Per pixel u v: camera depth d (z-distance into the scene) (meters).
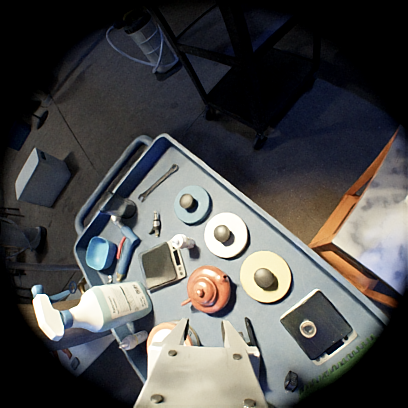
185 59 1.091
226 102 1.306
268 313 0.394
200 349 0.127
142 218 0.585
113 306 0.389
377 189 0.418
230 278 0.443
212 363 0.110
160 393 0.079
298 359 0.348
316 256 0.342
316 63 1.088
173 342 0.155
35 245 2.050
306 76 1.117
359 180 0.763
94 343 1.178
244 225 0.441
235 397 0.079
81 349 1.211
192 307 0.460
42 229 2.150
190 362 0.110
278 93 1.169
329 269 0.329
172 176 0.580
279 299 0.393
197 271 0.433
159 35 1.592
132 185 0.621
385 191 0.409
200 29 0.909
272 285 0.385
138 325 0.503
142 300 0.475
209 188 0.521
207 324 0.436
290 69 1.178
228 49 0.786
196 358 0.115
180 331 0.183
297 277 0.391
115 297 0.411
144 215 0.585
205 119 1.519
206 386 0.088
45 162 1.900
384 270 0.374
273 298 0.380
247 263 0.417
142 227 0.577
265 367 0.367
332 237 0.460
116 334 0.464
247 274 0.410
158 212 0.567
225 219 0.459
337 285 0.357
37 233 2.074
